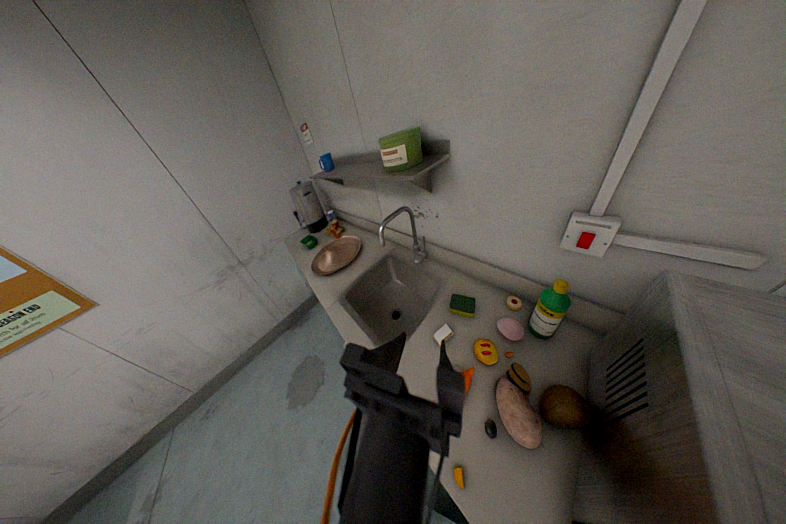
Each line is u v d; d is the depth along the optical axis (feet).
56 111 2.592
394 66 1.874
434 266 2.841
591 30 0.885
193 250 4.285
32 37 2.318
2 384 2.793
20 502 3.189
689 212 0.912
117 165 3.154
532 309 1.869
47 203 2.730
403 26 1.599
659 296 0.859
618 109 0.942
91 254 3.182
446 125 1.780
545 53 1.050
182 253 4.149
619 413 0.846
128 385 3.974
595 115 1.018
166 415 4.651
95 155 2.954
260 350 6.189
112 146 3.060
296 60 3.279
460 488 1.103
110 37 2.757
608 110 0.971
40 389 3.090
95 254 3.216
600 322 1.480
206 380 5.181
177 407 4.796
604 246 1.195
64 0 2.408
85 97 2.741
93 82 2.758
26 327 2.839
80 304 3.211
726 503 0.402
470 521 0.994
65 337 3.174
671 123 0.834
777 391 0.498
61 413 3.334
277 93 4.673
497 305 2.030
